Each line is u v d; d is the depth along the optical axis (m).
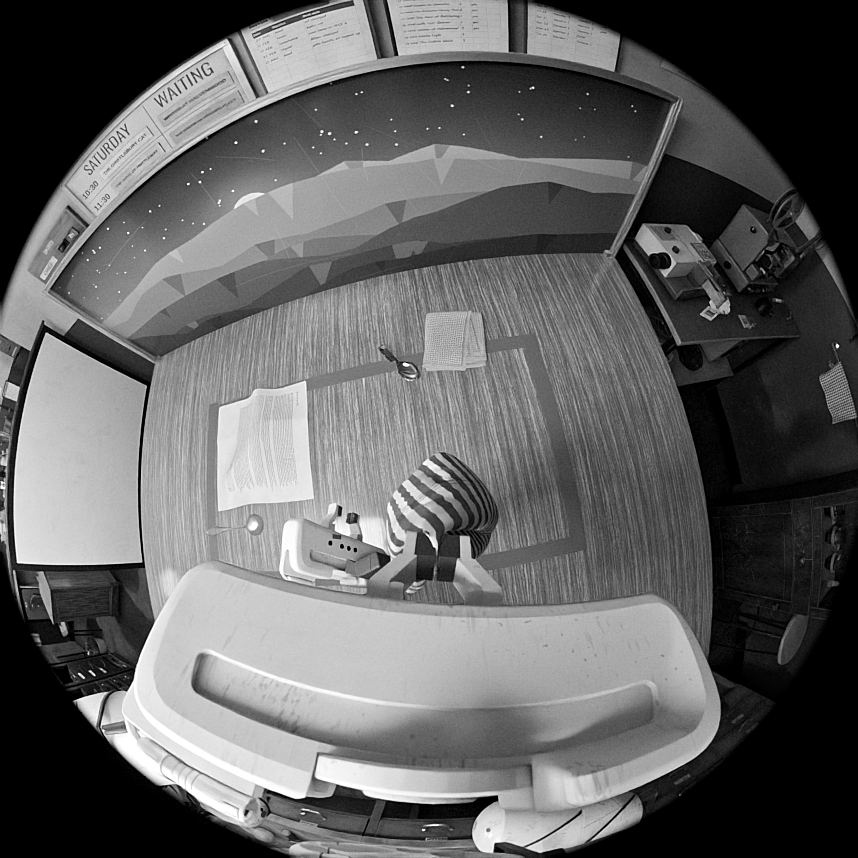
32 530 0.329
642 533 0.556
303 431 0.698
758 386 0.943
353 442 0.681
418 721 0.056
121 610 1.429
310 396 0.722
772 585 0.634
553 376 0.668
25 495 0.329
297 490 0.667
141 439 0.958
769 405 0.880
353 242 0.653
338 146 0.391
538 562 0.574
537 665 0.069
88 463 0.649
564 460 0.619
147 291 0.558
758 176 0.307
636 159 0.398
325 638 0.075
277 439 0.676
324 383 0.726
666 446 0.595
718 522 1.101
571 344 0.683
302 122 0.318
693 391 1.405
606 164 0.435
